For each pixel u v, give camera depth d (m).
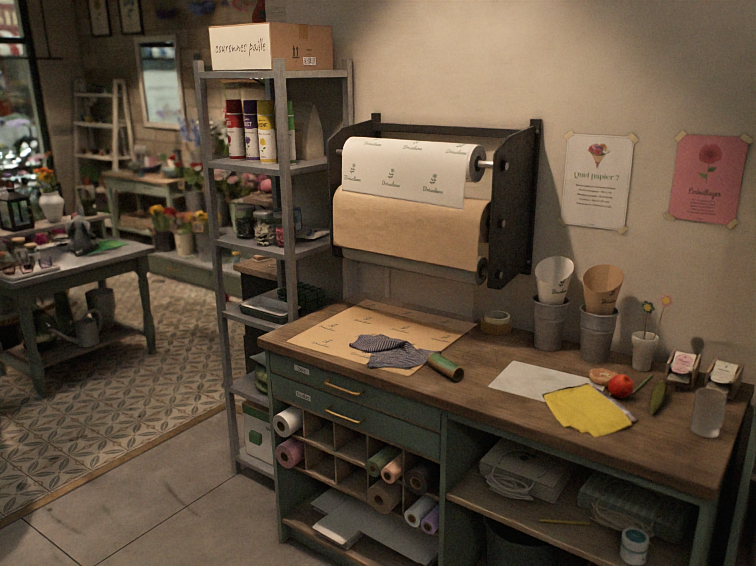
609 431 1.638
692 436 1.618
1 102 6.110
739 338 1.909
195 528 2.626
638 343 1.937
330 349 2.146
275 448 2.397
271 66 2.227
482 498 1.921
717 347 1.953
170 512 2.723
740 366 1.838
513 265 2.151
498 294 2.365
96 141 7.487
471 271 2.027
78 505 2.774
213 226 2.599
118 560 2.458
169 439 3.266
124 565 2.433
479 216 1.970
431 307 2.566
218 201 5.657
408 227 2.132
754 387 1.920
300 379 2.205
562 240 2.161
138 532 2.607
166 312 5.000
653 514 1.772
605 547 1.719
